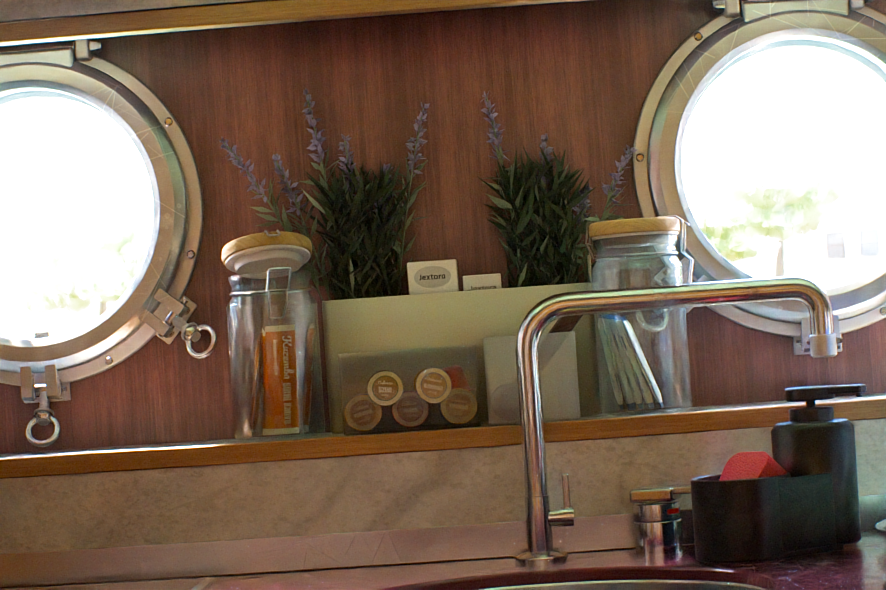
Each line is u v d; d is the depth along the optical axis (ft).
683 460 6.851
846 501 6.328
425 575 6.472
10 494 6.910
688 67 7.278
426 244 7.397
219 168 7.424
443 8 6.925
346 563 6.861
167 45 7.440
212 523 6.889
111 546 6.897
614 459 6.857
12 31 6.940
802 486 6.251
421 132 7.303
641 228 6.921
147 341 7.393
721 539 6.195
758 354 7.355
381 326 7.193
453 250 7.394
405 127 7.409
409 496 6.873
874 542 6.450
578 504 6.857
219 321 7.411
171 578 6.889
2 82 7.337
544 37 7.402
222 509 6.889
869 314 7.315
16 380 7.394
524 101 7.399
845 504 6.325
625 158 7.249
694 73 7.271
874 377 7.342
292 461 6.887
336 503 6.879
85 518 6.901
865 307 7.245
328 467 6.883
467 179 7.398
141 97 7.405
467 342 7.184
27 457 6.908
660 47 7.390
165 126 7.400
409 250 7.398
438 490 6.871
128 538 6.896
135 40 7.443
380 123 7.412
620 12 7.397
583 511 6.856
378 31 7.420
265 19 6.917
